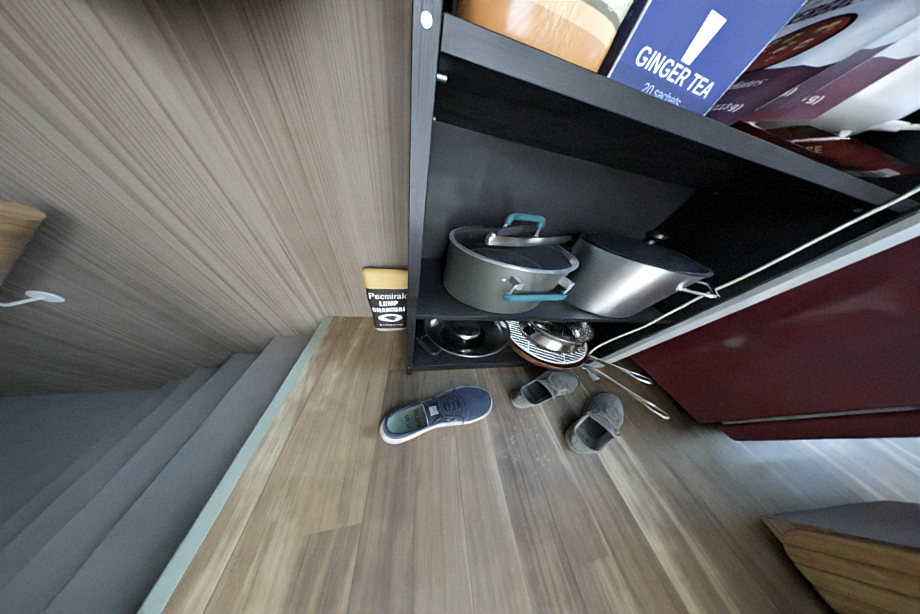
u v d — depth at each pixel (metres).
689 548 0.391
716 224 0.435
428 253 0.529
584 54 0.131
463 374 0.627
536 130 0.241
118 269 0.479
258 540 0.312
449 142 0.339
